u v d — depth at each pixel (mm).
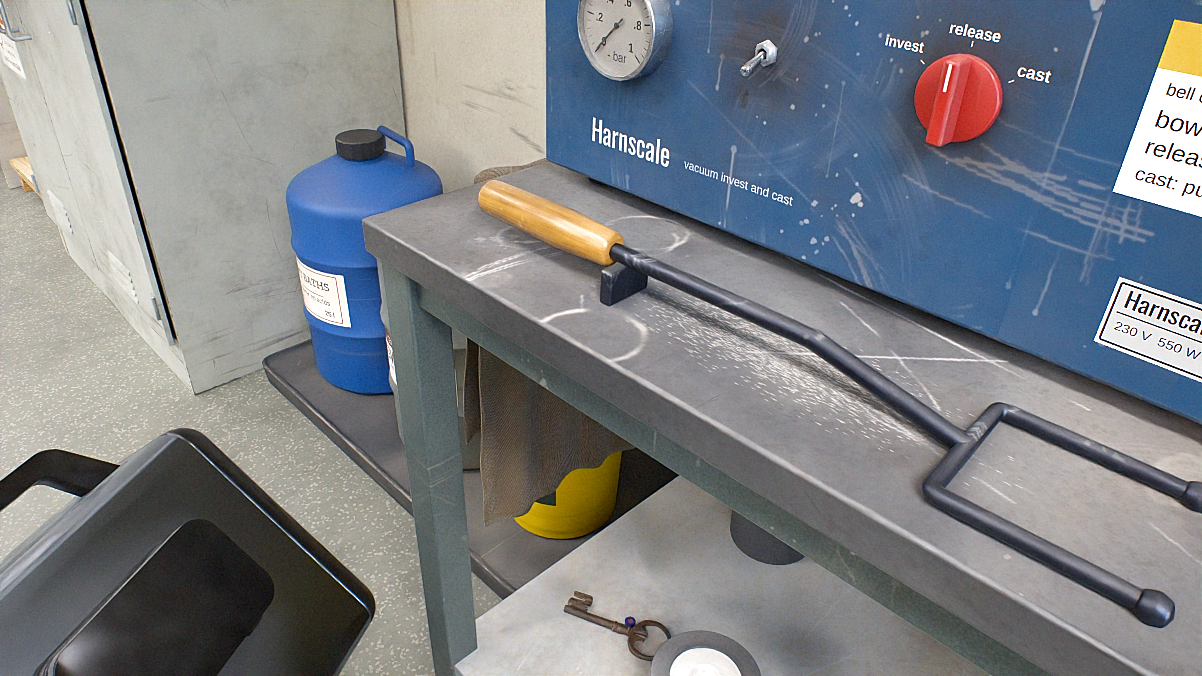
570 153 694
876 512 378
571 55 651
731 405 446
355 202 1409
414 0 1586
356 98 1652
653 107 608
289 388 1603
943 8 434
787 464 406
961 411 447
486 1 1433
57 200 1897
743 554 1067
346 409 1573
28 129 1871
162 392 1660
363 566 1285
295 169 1618
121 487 733
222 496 796
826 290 563
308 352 1739
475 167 1639
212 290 1592
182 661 646
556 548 1284
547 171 744
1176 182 384
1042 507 383
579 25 605
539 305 534
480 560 1239
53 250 2198
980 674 916
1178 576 347
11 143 2517
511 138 1522
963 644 387
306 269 1498
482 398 900
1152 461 414
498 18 1426
